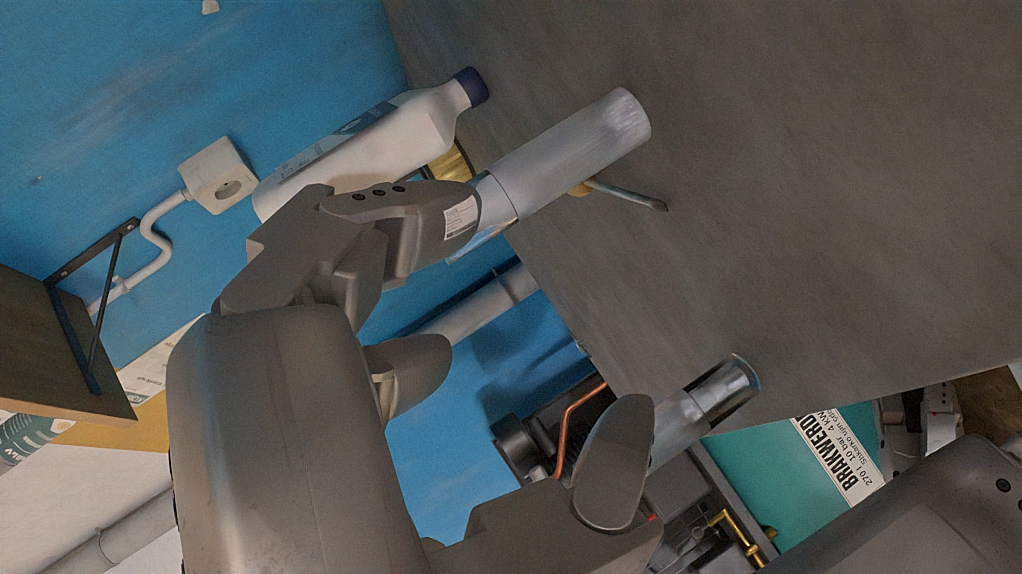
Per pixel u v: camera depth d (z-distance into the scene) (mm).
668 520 1706
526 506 148
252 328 131
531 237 921
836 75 230
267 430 114
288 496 108
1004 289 210
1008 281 207
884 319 290
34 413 758
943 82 188
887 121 220
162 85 775
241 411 116
